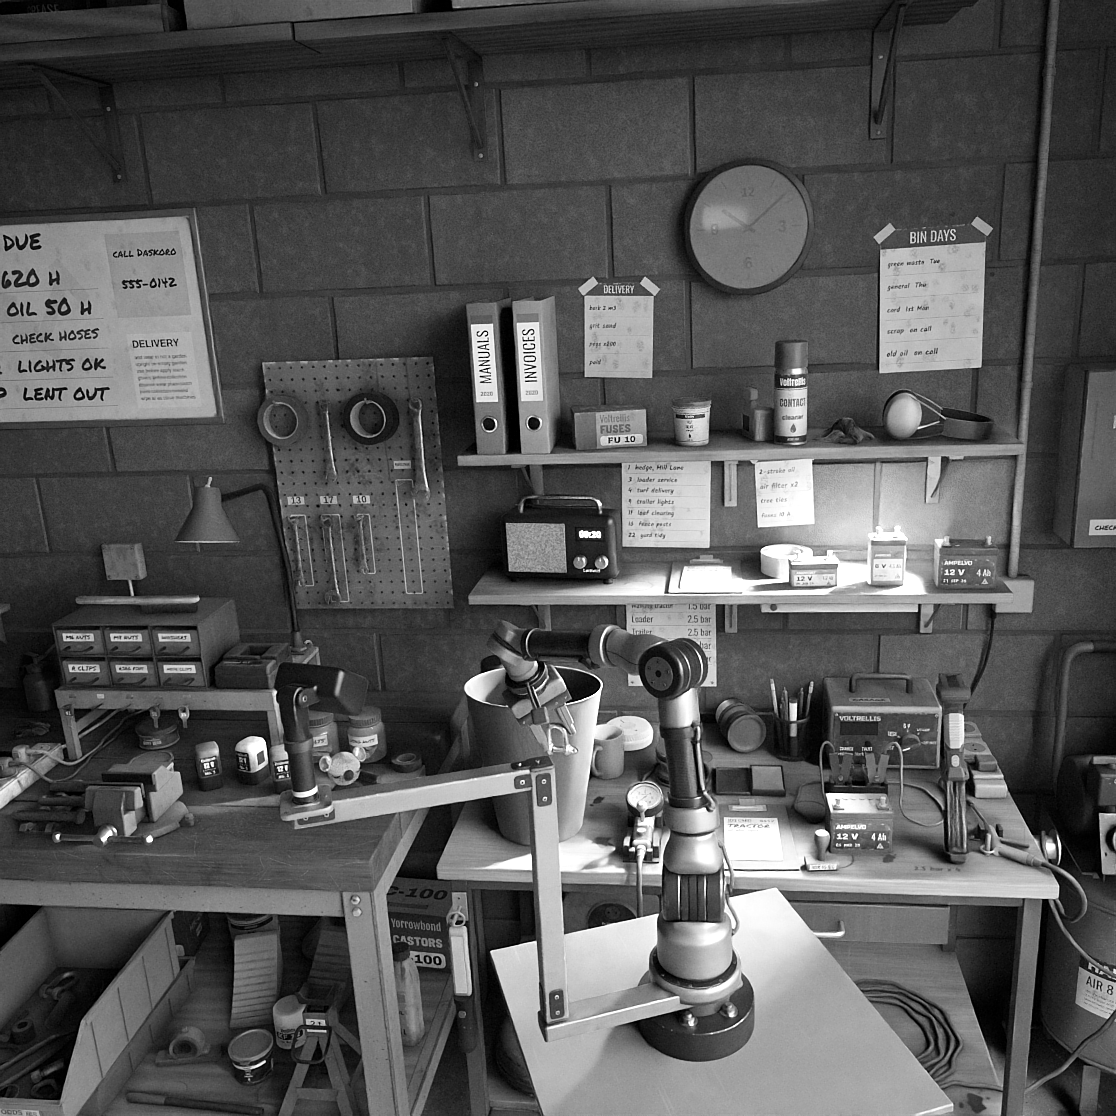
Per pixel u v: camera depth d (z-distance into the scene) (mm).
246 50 1989
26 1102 1999
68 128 2309
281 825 1976
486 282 2291
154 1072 2258
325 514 2463
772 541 2374
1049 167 2091
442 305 2316
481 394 2114
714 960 1437
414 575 2478
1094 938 2152
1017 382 2213
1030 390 2195
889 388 2248
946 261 2160
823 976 1594
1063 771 2225
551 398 2173
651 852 1935
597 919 2446
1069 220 2114
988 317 2184
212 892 1921
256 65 2141
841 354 2242
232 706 2192
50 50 1974
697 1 1819
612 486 2384
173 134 2285
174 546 2561
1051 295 2157
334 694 1212
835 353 2243
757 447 2090
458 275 2294
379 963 1911
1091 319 2161
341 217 2290
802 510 2342
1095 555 2294
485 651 2538
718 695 2495
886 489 2310
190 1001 2472
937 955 2539
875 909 1896
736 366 2276
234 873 1889
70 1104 2026
